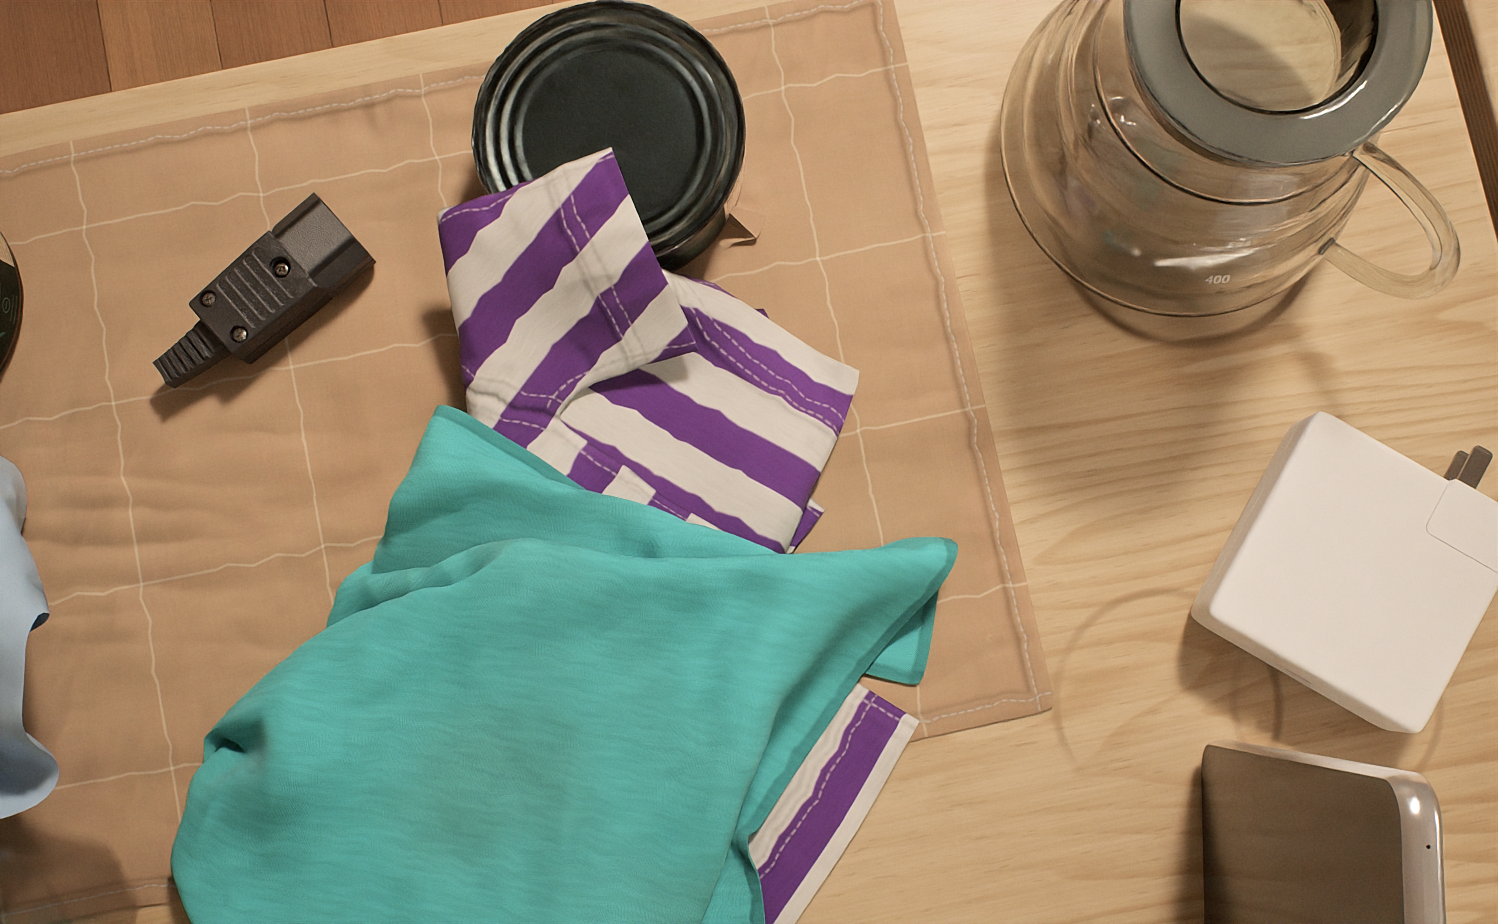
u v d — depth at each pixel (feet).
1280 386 1.755
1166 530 1.737
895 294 1.765
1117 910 1.689
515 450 1.690
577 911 1.585
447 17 4.335
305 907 1.636
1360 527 1.642
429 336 1.760
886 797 1.703
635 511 1.679
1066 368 1.758
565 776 1.640
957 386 1.753
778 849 1.689
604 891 1.591
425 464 1.651
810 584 1.607
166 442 1.746
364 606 1.692
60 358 1.757
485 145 1.677
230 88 1.796
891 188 1.779
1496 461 1.745
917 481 1.740
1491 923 1.687
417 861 1.642
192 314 1.763
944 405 1.750
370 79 1.797
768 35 1.800
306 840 1.628
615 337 1.686
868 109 1.790
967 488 1.739
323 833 1.630
